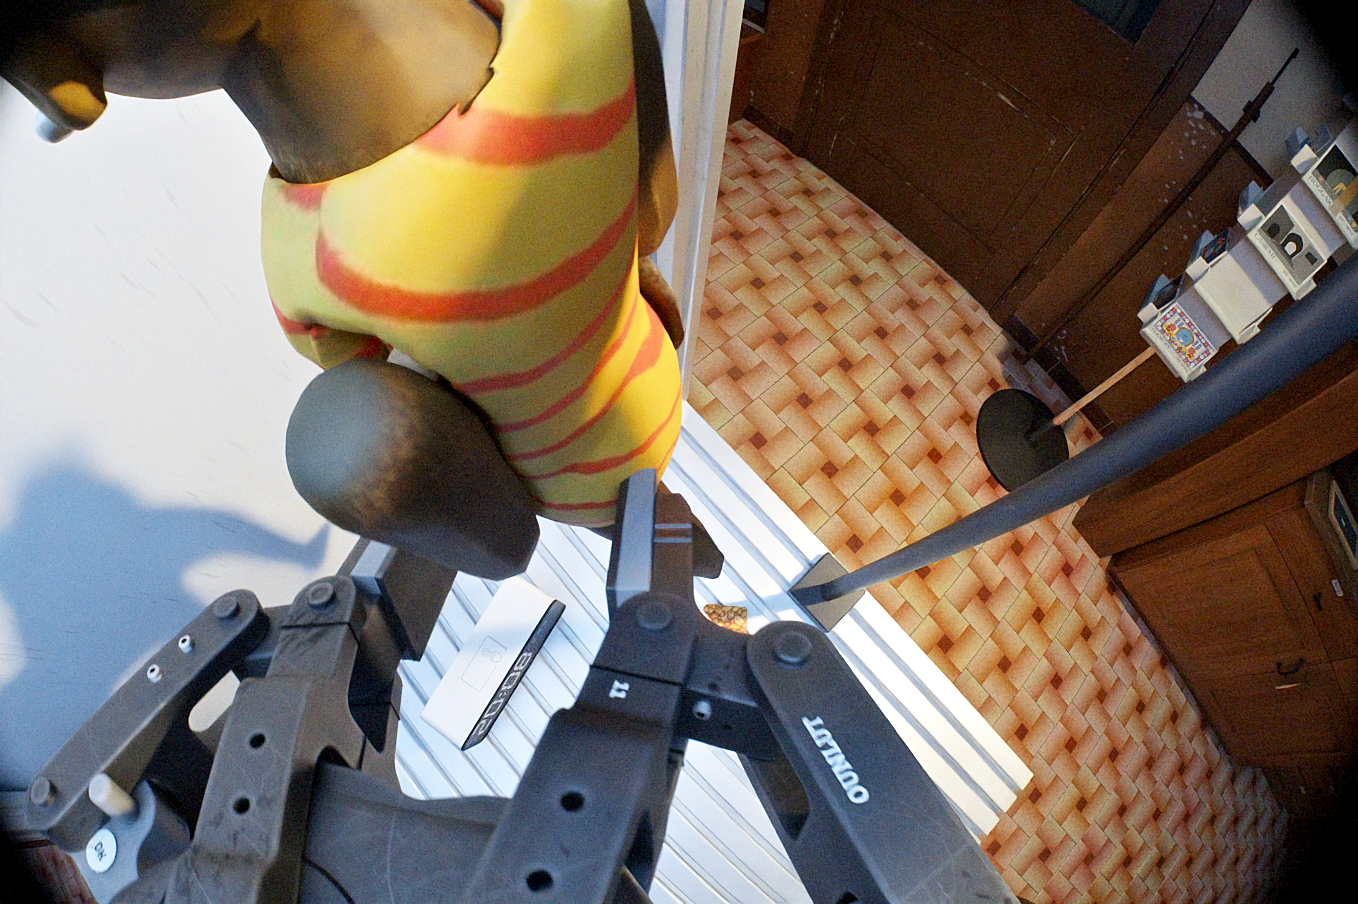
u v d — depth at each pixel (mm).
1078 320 1461
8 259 86
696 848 439
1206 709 1149
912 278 1822
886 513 1492
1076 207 1234
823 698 61
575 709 59
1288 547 729
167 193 132
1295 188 452
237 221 165
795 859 60
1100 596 1400
